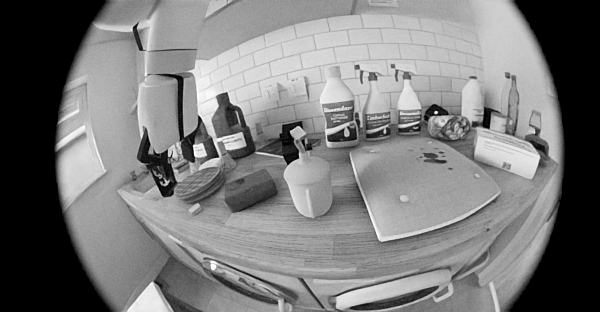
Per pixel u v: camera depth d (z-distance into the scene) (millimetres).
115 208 471
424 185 193
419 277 234
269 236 215
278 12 387
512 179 123
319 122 696
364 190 251
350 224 212
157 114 117
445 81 492
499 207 107
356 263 150
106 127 441
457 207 141
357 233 193
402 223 160
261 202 302
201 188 327
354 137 471
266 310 590
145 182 628
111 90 428
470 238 107
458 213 137
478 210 134
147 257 632
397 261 134
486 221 109
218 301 603
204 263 387
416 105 435
